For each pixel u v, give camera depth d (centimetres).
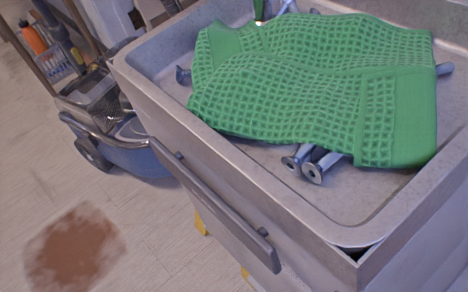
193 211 137.6
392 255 32.2
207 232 129.5
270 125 41.0
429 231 36.5
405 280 40.3
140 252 131.5
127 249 133.3
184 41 55.5
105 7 172.3
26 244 143.6
